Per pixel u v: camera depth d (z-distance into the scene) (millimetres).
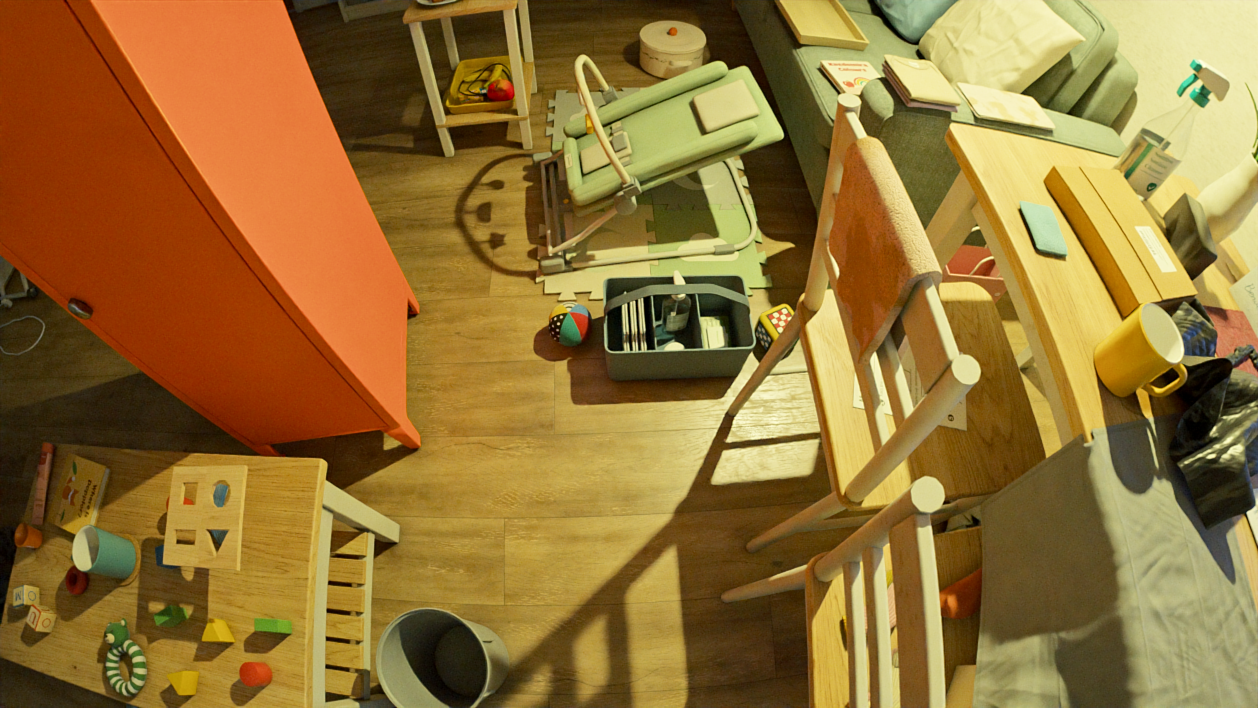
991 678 505
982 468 758
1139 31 883
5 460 1120
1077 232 619
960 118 963
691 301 1375
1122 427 479
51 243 445
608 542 1148
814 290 840
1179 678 336
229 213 525
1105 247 569
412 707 767
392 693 760
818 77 1261
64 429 1195
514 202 1595
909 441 503
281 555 710
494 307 1420
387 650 811
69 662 565
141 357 696
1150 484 444
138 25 326
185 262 561
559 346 1369
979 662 539
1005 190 650
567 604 1083
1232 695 315
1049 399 603
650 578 1113
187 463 767
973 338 871
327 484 833
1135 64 929
